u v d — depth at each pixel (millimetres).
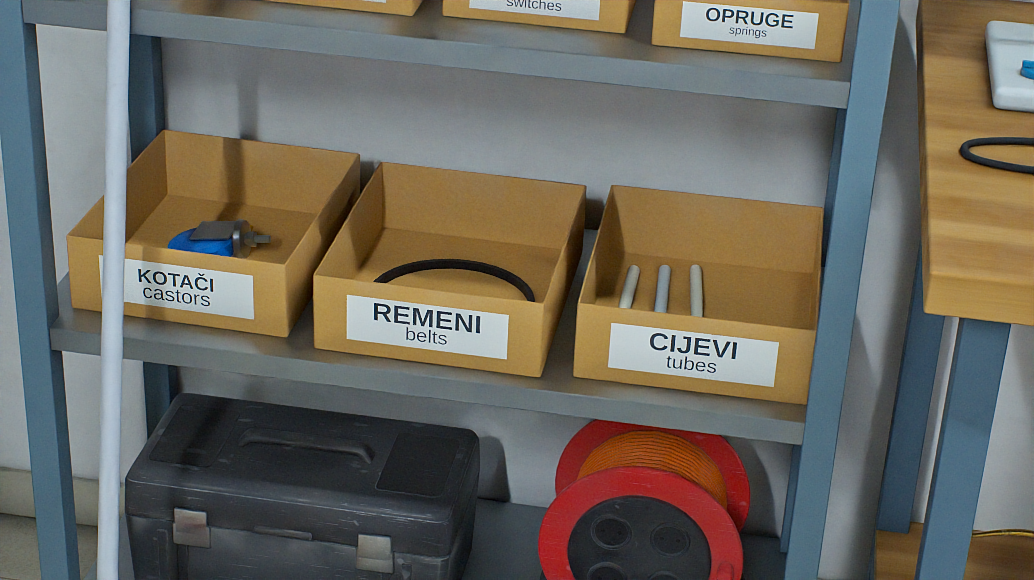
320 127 2390
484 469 2586
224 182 2377
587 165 2352
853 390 2435
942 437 1718
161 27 1914
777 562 2492
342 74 2351
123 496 2698
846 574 2566
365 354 2082
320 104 2375
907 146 2271
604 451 2300
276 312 2095
